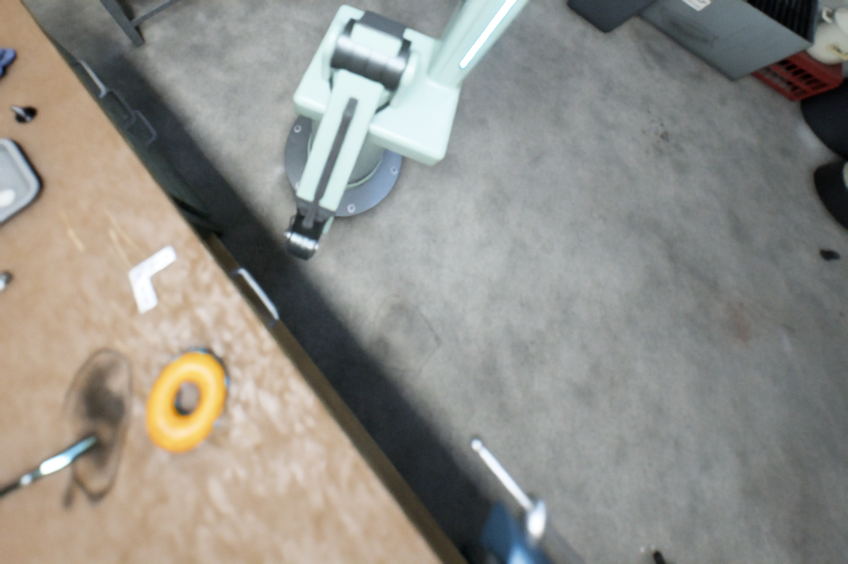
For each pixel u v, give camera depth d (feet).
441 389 4.045
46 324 1.802
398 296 4.428
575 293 4.773
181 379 1.703
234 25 5.991
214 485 1.625
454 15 2.560
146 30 5.682
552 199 5.374
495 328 4.425
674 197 5.720
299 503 1.640
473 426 3.931
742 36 6.675
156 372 1.780
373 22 2.381
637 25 7.601
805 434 4.396
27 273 1.889
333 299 4.304
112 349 1.796
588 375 4.338
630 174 5.798
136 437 1.660
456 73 2.709
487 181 5.350
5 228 1.969
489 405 4.043
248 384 1.812
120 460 1.617
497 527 1.566
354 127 2.458
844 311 5.242
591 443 4.021
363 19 2.369
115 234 2.036
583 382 4.294
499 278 4.715
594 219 5.325
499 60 6.530
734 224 5.654
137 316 1.874
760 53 6.633
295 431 1.755
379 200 4.823
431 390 4.026
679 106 6.676
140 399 1.724
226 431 1.717
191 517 1.568
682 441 4.164
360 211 4.714
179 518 1.561
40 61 2.459
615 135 6.126
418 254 4.701
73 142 2.239
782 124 6.867
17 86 2.353
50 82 2.400
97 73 5.211
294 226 2.820
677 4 7.113
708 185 5.931
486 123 5.837
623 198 5.568
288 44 5.977
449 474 3.710
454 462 3.762
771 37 6.386
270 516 1.606
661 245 5.292
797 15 6.439
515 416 4.032
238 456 1.682
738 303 5.053
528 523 1.586
